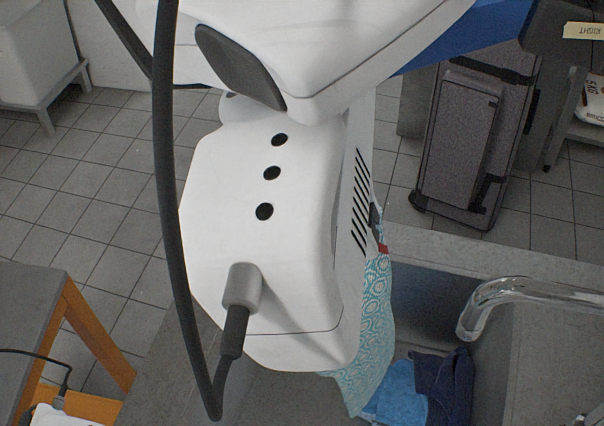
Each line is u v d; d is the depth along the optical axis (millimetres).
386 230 884
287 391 967
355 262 205
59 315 842
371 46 115
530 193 2132
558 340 735
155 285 1895
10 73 2174
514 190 2145
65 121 2547
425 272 843
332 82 115
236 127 189
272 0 120
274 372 992
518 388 691
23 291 827
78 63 2543
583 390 679
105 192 2206
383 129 2407
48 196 2205
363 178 233
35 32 2146
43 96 2338
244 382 919
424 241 866
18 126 2550
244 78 135
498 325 856
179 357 744
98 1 151
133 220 2099
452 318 918
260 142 178
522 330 751
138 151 2366
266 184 164
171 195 88
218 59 136
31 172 2312
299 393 963
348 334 178
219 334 768
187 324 104
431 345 1007
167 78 81
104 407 1368
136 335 1762
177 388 712
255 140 180
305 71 111
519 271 820
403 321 970
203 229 164
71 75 2478
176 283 98
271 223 155
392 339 437
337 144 169
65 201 2181
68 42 2408
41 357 445
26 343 762
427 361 934
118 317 1809
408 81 2144
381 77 122
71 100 2663
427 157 1772
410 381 916
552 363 712
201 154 188
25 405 731
